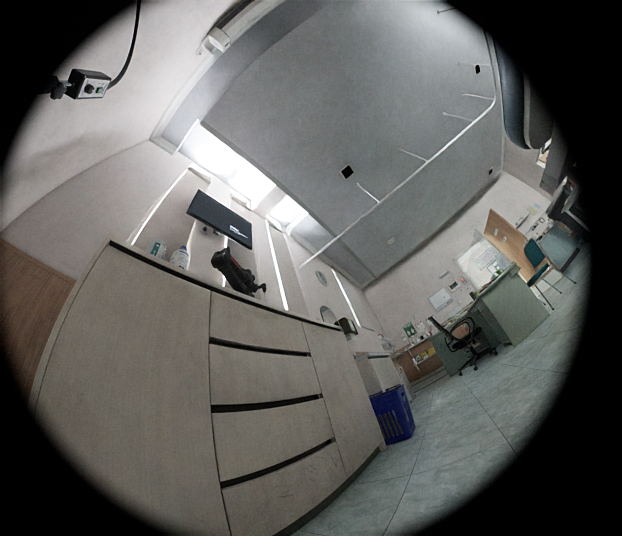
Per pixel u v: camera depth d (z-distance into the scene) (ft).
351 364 3.673
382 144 7.413
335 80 5.139
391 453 2.068
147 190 4.225
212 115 5.358
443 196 10.502
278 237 9.427
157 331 1.392
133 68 1.833
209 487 0.720
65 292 1.548
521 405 0.928
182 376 1.302
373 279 17.293
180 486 0.609
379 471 1.601
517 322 3.340
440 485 0.710
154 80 2.849
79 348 0.759
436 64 4.304
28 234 1.230
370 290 17.139
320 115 6.163
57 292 1.435
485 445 0.839
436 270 13.188
